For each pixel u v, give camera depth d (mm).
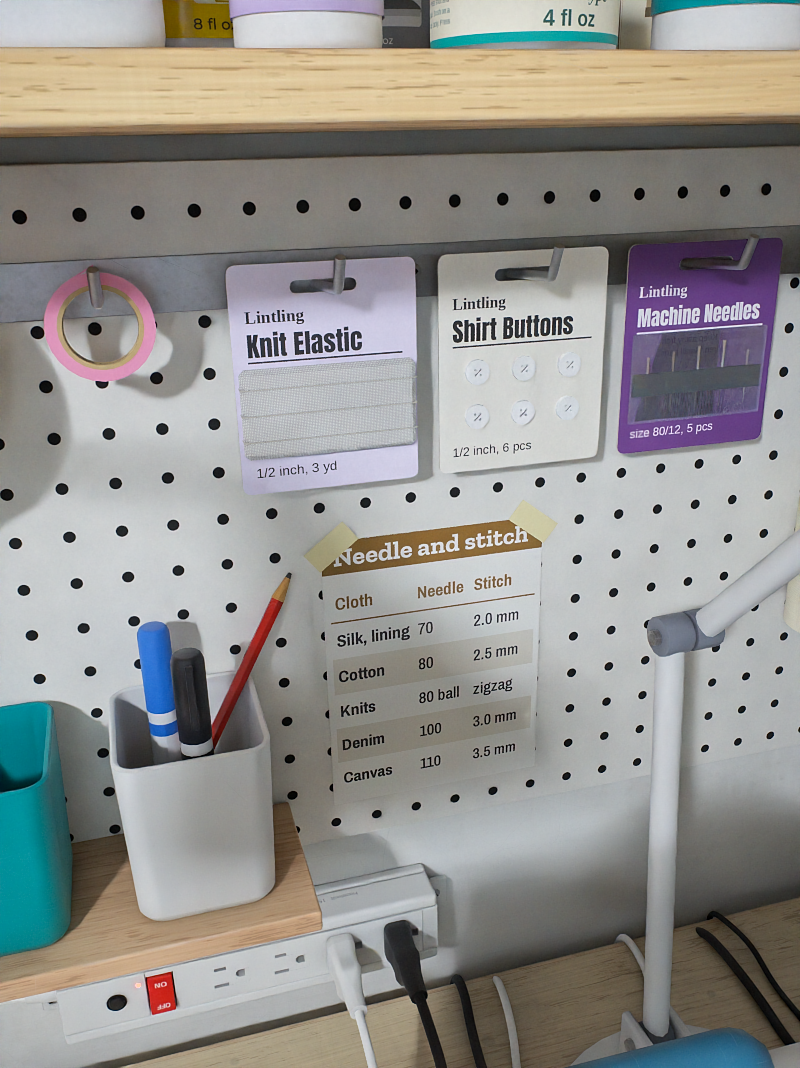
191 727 474
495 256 481
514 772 627
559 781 640
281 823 566
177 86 260
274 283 456
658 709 513
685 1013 651
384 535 542
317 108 271
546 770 634
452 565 560
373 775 596
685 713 650
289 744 573
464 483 545
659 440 544
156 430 487
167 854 477
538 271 470
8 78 248
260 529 521
